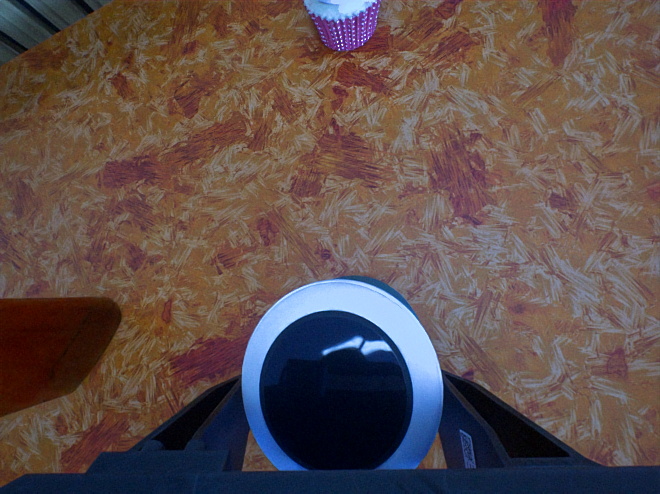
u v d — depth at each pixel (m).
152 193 0.268
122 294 0.257
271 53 0.270
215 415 0.079
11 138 0.313
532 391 0.190
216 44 0.284
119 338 0.250
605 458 0.178
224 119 0.268
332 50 0.259
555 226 0.204
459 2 0.245
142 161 0.276
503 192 0.214
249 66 0.273
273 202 0.245
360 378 0.083
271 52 0.271
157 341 0.243
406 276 0.216
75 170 0.289
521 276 0.202
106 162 0.284
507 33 0.233
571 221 0.202
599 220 0.199
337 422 0.082
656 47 0.211
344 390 0.083
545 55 0.225
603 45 0.218
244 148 0.259
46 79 0.318
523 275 0.202
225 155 0.261
